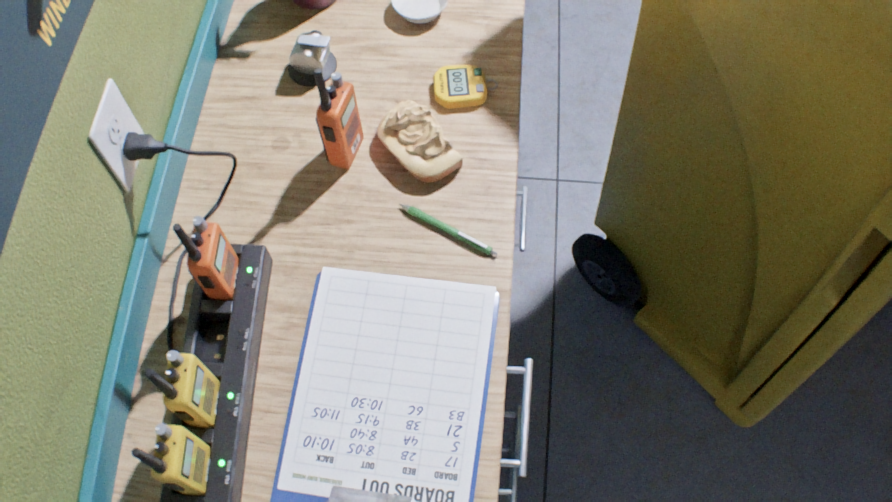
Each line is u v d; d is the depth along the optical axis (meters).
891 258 1.028
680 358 1.815
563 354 1.904
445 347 0.974
